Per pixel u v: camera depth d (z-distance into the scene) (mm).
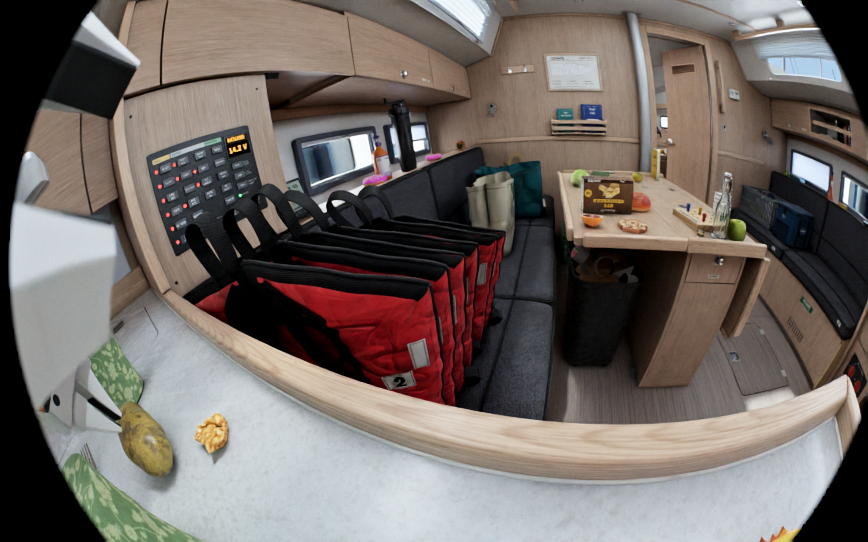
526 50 1595
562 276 1834
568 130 1788
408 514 82
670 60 1407
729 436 55
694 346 748
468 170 1729
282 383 137
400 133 1192
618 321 935
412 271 273
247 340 171
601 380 1031
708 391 757
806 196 653
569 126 1770
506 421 102
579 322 1002
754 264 509
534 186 1535
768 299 945
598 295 905
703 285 644
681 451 63
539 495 83
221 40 291
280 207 235
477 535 71
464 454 96
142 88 173
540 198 1572
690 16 741
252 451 106
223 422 114
